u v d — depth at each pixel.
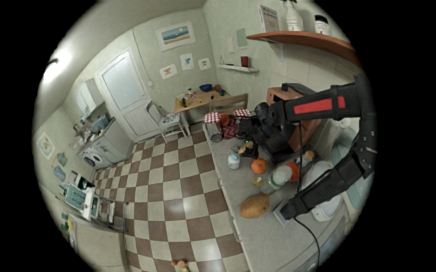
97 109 1.316
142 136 2.191
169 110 1.953
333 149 0.117
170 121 1.710
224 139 0.555
